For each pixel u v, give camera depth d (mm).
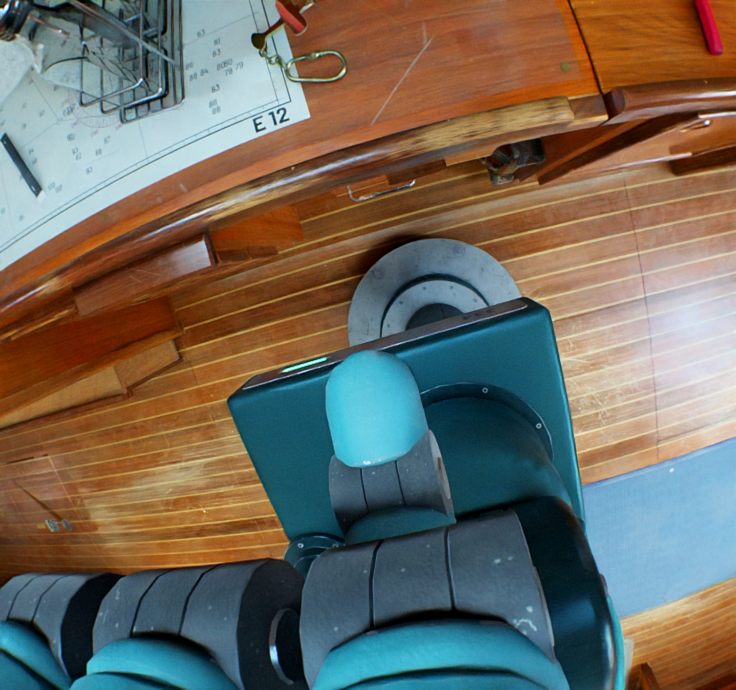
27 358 677
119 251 314
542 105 262
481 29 273
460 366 375
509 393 376
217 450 1345
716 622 1395
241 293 1206
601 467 1246
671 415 1184
